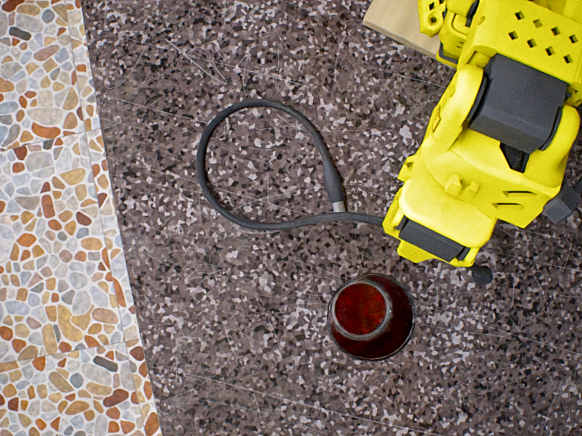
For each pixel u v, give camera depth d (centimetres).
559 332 58.5
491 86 30.6
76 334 147.8
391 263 58.7
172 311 58.5
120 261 148.4
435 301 58.6
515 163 33.9
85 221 148.7
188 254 58.7
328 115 59.2
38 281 148.2
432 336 58.5
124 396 147.3
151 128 59.1
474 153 33.6
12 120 149.6
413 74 59.4
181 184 58.9
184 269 58.6
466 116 31.5
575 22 31.1
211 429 58.1
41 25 150.5
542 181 33.2
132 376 147.4
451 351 58.4
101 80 59.2
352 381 58.3
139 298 58.5
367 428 58.1
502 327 58.5
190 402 58.2
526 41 30.8
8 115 149.6
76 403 147.1
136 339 147.8
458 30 47.6
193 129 59.1
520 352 58.4
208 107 59.2
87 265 148.4
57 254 148.4
